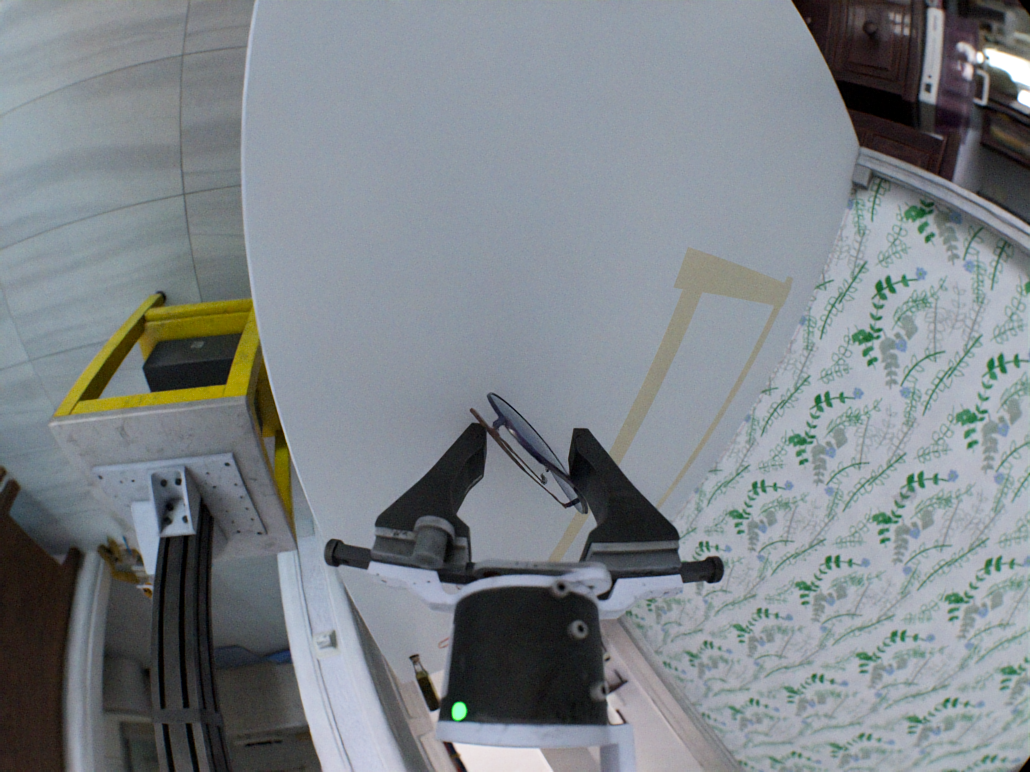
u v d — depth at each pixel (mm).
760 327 364
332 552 129
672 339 270
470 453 179
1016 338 128
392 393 173
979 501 179
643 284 214
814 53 144
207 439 348
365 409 171
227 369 510
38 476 458
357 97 89
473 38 90
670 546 129
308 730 1780
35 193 227
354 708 674
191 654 209
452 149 117
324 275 123
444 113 106
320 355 142
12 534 323
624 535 135
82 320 433
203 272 574
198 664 215
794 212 261
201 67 330
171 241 496
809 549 448
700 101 144
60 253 332
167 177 420
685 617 715
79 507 594
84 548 651
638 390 290
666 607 775
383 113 97
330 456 176
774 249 278
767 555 528
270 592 1318
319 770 1548
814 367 439
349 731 613
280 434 731
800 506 471
